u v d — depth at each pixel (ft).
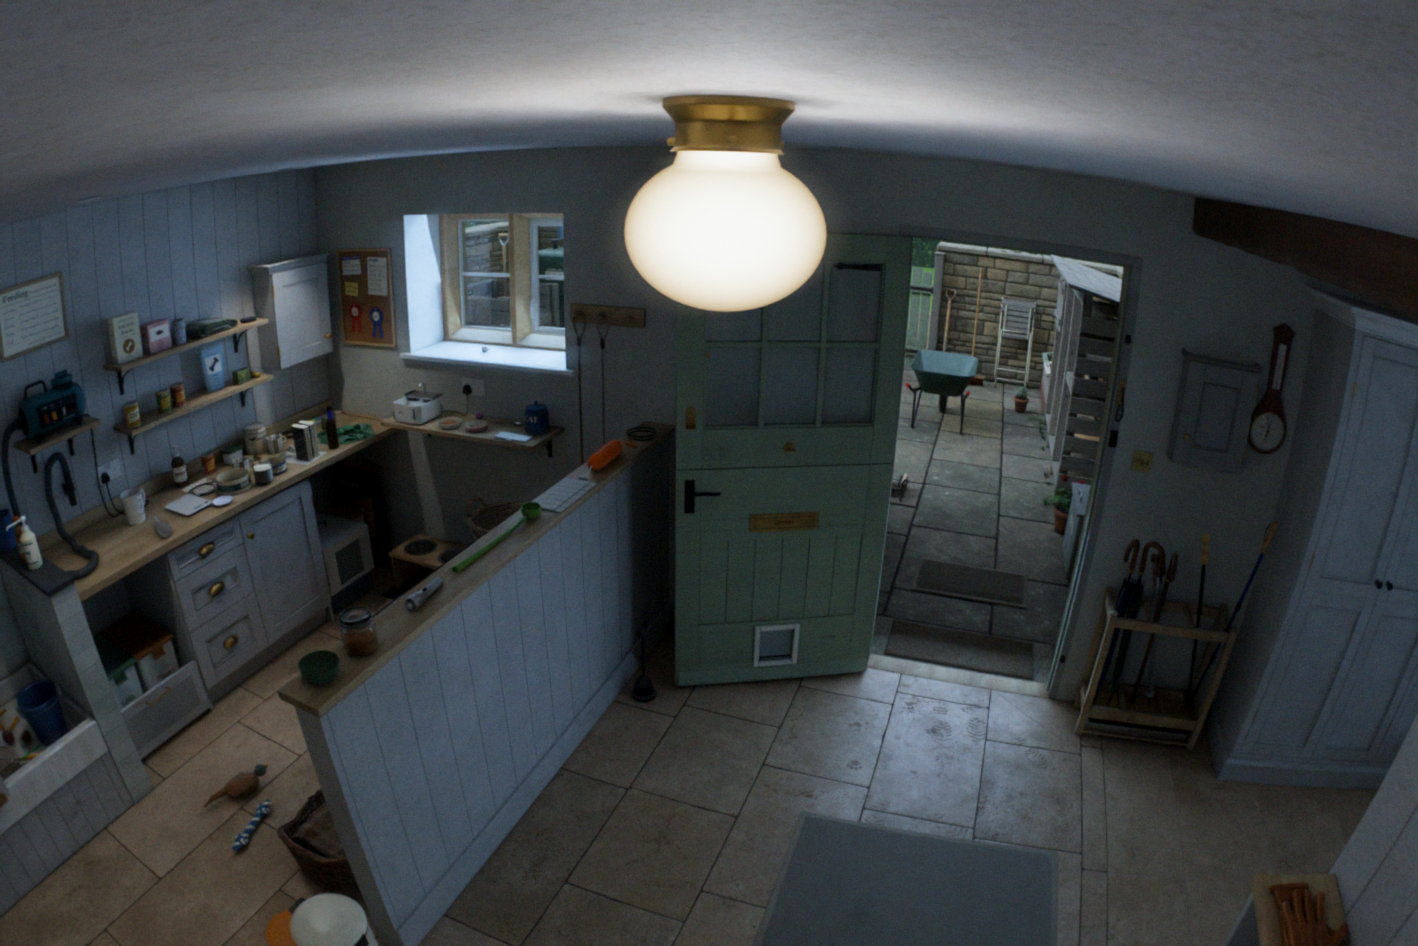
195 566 10.057
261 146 3.259
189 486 11.204
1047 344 28.398
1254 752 9.308
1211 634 9.688
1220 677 9.799
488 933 7.633
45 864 6.586
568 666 10.307
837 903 8.251
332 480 15.229
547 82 1.717
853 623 12.205
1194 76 0.838
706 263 2.206
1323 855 7.716
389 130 3.352
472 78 1.531
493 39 1.035
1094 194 9.240
